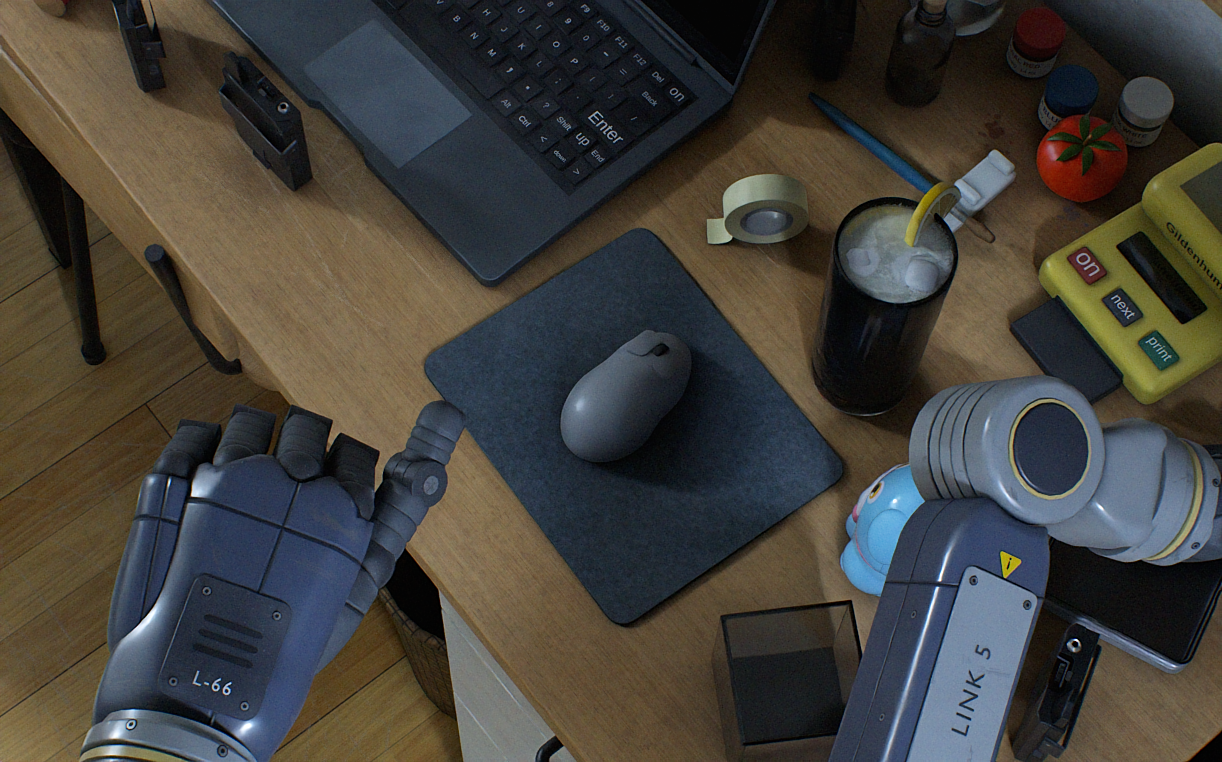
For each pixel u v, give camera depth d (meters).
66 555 2.030
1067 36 1.435
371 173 1.369
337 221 1.352
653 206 1.364
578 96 1.384
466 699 1.559
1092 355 1.310
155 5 1.424
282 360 1.305
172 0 1.427
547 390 1.298
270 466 0.684
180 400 2.108
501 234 1.337
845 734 0.893
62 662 1.981
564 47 1.402
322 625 0.685
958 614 0.872
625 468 1.276
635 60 1.399
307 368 1.303
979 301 1.339
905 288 1.173
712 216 1.362
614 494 1.268
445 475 0.729
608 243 1.350
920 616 0.878
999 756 1.204
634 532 1.257
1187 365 1.290
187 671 0.662
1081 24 1.472
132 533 0.681
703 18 1.374
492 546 1.253
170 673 0.661
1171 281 1.314
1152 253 1.323
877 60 1.421
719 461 1.280
